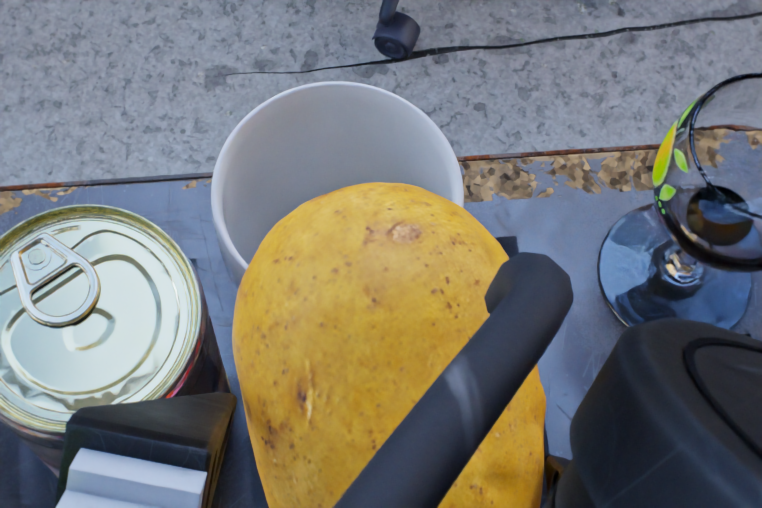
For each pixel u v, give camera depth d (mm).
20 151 1477
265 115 378
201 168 1479
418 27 1533
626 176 484
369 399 237
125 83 1524
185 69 1536
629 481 65
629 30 1596
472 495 237
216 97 1521
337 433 238
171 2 1578
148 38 1553
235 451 431
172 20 1566
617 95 1549
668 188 377
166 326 337
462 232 255
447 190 380
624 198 480
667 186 377
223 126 1504
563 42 1579
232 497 424
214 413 231
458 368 77
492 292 112
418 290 242
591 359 451
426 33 1575
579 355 452
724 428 65
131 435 198
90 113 1504
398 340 239
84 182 474
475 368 77
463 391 74
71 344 334
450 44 1570
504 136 1517
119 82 1524
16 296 339
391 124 391
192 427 212
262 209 424
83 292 340
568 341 454
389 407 237
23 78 1520
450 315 243
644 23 1598
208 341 348
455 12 1591
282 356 247
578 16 1597
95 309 339
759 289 466
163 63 1538
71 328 336
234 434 433
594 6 1605
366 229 249
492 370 77
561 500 77
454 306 245
